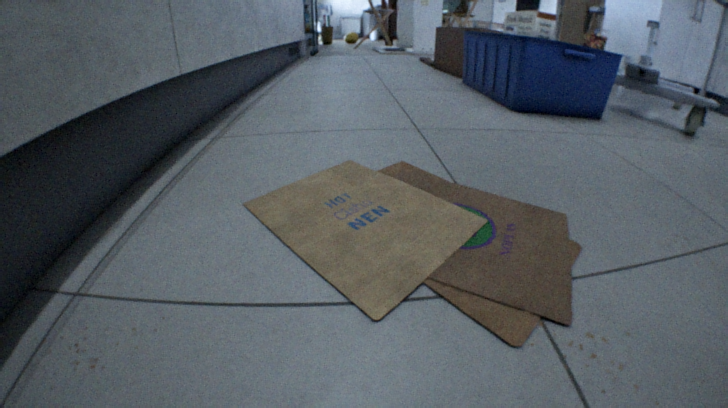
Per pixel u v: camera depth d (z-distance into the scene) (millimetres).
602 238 300
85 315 209
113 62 304
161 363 183
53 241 264
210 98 737
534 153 521
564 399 156
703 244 272
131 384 165
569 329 204
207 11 563
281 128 644
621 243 290
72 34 228
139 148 448
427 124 657
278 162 486
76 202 306
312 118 705
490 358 192
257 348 203
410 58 2134
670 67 1490
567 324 206
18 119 178
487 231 316
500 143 562
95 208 342
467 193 387
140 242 305
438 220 334
